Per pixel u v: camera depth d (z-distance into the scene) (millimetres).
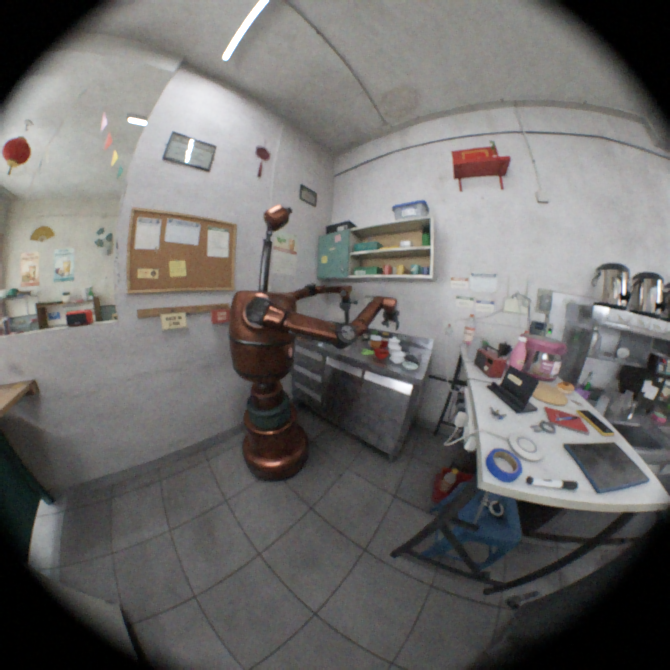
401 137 1063
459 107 588
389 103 762
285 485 795
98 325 423
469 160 674
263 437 796
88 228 997
